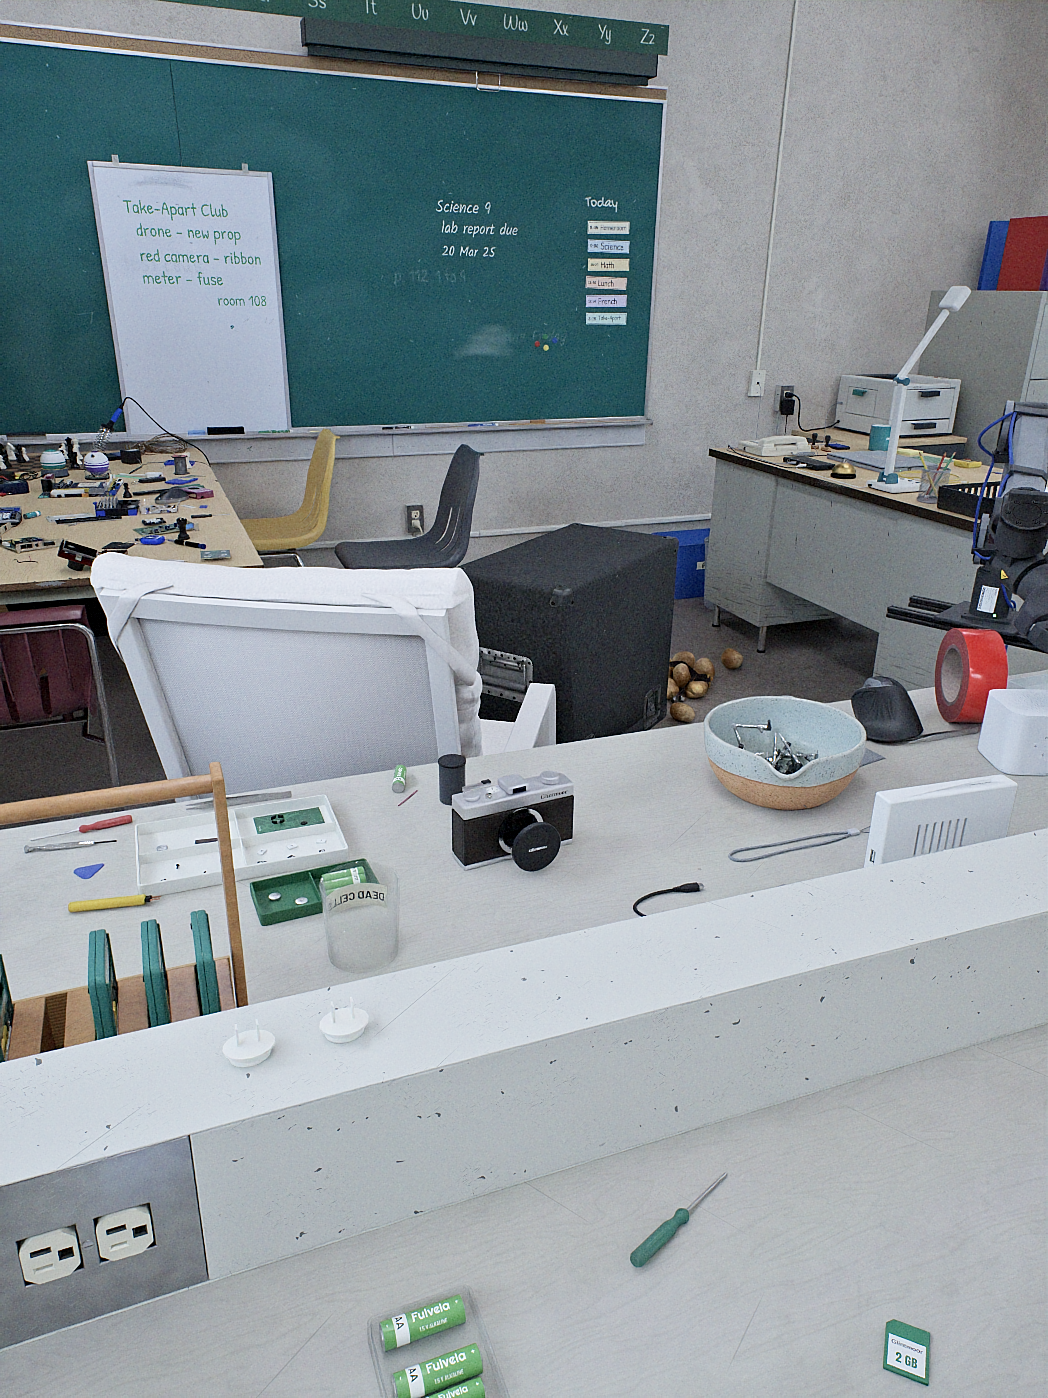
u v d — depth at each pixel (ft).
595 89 12.987
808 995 2.396
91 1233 1.896
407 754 5.088
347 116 12.089
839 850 3.629
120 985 2.575
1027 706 4.195
